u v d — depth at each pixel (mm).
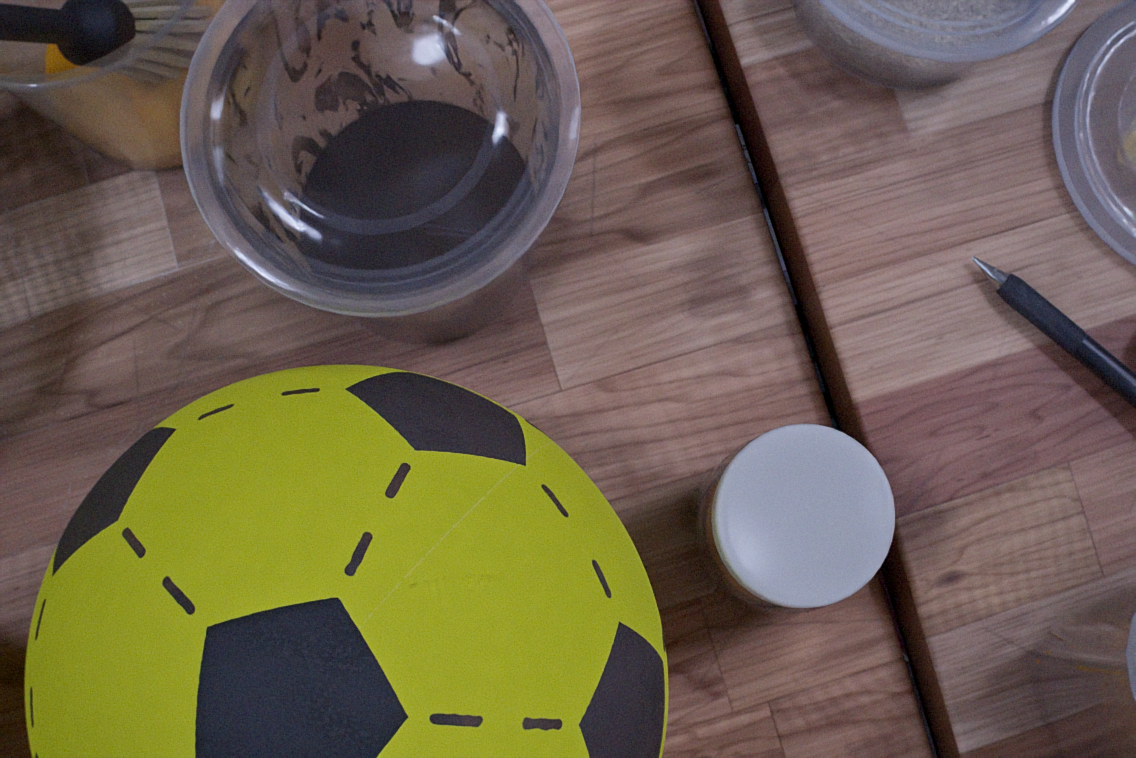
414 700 377
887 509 479
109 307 589
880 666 569
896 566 567
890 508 480
